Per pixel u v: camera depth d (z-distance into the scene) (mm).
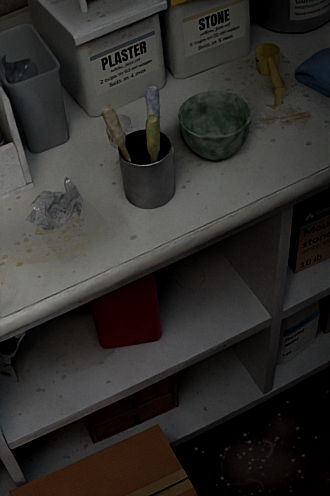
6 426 1487
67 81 1397
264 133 1246
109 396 1477
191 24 1293
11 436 1470
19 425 1482
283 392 1878
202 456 1824
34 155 1340
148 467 1542
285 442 1789
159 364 1496
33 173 1311
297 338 1726
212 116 1259
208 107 1251
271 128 1250
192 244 1156
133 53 1293
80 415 1487
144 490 1511
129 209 1206
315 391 1856
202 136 1166
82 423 1824
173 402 1777
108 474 1554
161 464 1540
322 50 1304
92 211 1222
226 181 1196
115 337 1503
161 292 1608
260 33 1424
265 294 1487
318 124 1230
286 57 1361
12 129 1186
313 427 1794
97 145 1320
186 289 1597
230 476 1771
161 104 1352
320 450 1751
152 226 1172
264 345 1611
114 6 1242
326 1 1344
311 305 1650
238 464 1785
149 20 1257
